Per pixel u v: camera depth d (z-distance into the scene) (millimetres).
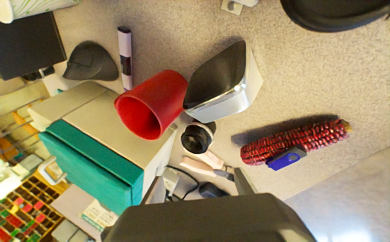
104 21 280
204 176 426
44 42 331
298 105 221
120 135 302
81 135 284
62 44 363
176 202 101
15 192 4100
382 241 1452
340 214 1484
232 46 201
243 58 168
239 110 167
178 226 84
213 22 208
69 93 343
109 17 271
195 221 86
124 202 270
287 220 79
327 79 190
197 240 78
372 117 192
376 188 1192
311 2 86
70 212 1066
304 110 221
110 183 244
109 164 260
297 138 222
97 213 1094
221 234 78
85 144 274
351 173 1210
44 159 6649
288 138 224
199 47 234
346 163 238
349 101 193
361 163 1135
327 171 260
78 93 349
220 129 307
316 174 272
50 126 282
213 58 220
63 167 324
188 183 487
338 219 1530
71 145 268
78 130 289
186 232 81
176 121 349
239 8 185
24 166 6451
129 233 84
